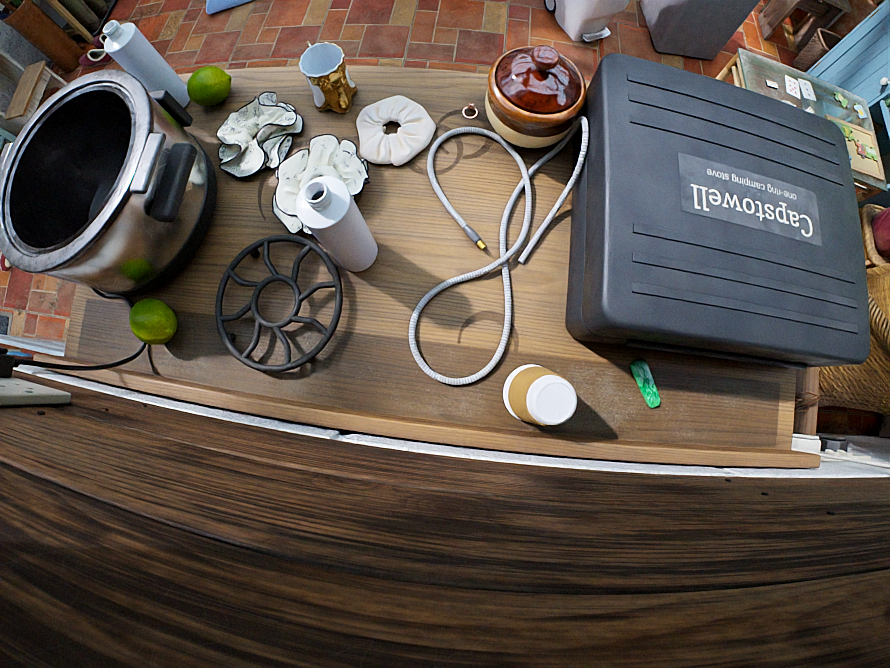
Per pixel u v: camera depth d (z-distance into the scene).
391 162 0.466
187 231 0.417
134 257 0.368
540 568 0.137
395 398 0.441
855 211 0.341
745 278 0.331
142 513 0.126
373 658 0.077
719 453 0.381
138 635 0.064
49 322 1.376
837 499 0.242
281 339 0.430
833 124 0.355
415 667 0.076
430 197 0.468
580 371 0.443
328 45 0.416
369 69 0.492
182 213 0.397
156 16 1.564
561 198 0.444
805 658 0.071
